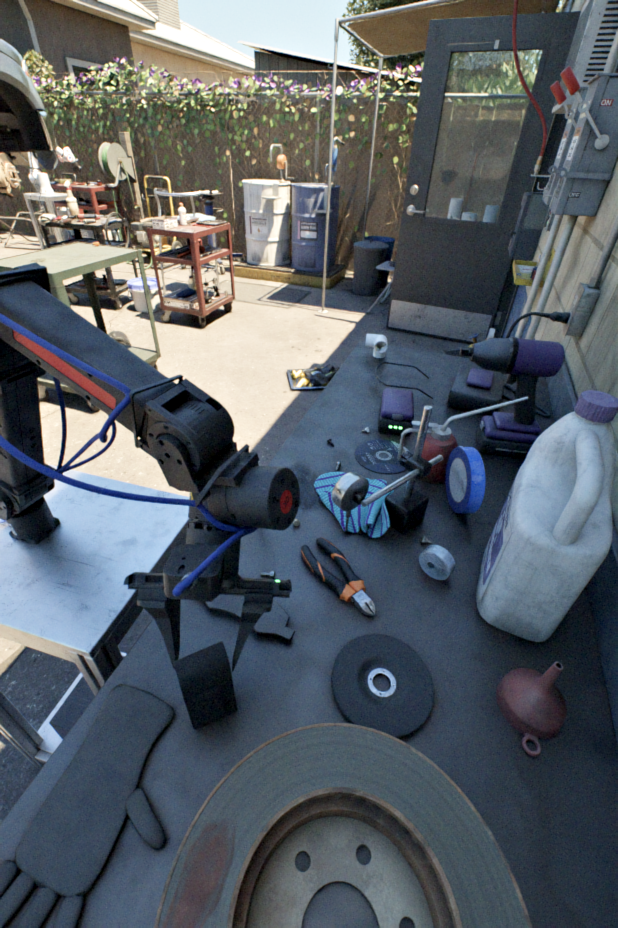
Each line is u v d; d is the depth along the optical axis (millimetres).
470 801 394
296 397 2939
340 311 4482
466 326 3771
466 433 995
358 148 4878
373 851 395
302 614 599
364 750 423
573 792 442
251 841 366
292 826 390
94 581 631
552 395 1124
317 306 4594
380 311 4525
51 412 2678
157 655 545
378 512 735
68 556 667
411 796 395
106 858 385
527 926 331
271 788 396
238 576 446
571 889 384
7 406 492
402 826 390
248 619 428
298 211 4898
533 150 2956
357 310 4528
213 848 361
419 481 846
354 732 436
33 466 339
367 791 396
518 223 2277
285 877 379
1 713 952
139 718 477
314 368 3327
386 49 3973
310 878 379
